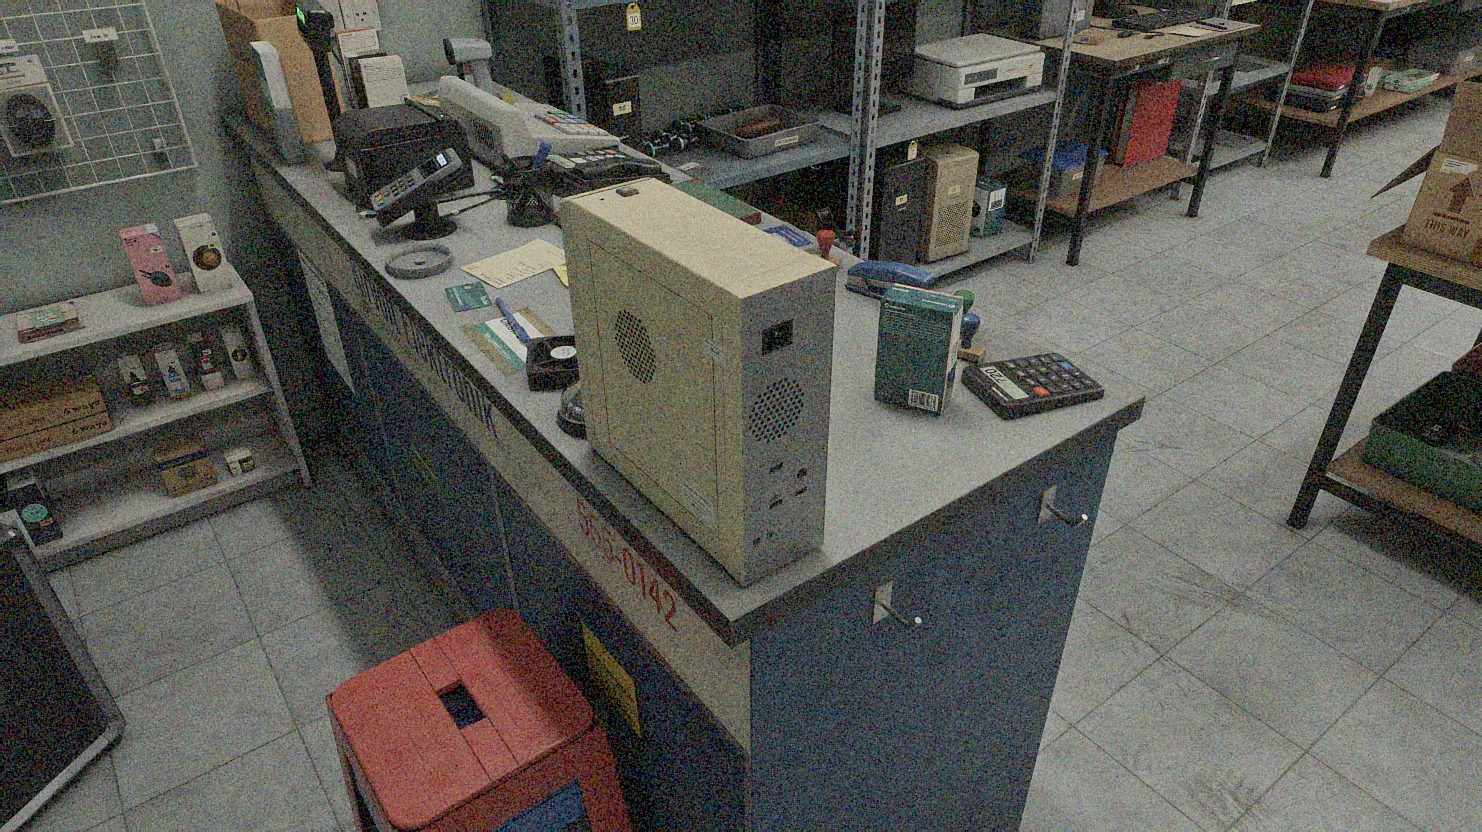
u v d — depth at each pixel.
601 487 1.016
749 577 0.878
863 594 0.984
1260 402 2.804
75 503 2.313
